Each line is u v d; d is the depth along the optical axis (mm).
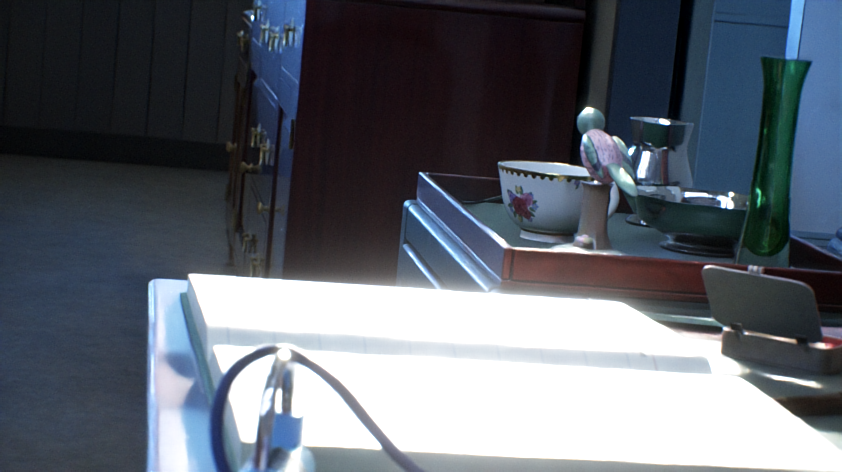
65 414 4041
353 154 3512
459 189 1858
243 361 746
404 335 1053
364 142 3512
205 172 8488
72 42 8408
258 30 4818
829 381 1136
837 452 887
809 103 2389
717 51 4852
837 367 1162
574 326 1129
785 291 1127
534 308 1185
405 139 3521
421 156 3529
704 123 4874
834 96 2305
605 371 1009
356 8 3474
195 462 827
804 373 1152
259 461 722
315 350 1028
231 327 1030
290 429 770
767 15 4873
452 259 1577
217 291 1136
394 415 872
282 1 4052
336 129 3502
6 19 8358
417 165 3531
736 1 4845
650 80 3398
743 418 932
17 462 3647
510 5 3509
